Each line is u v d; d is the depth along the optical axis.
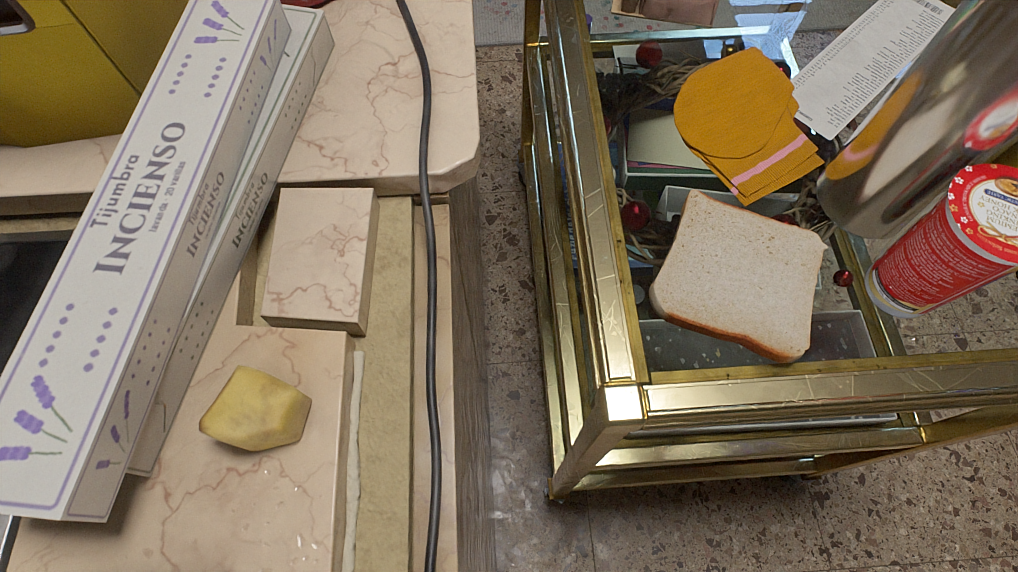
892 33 0.560
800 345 0.408
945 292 0.383
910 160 0.381
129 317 0.222
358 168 0.311
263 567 0.228
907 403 0.407
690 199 0.460
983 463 1.063
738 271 0.433
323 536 0.233
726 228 0.449
